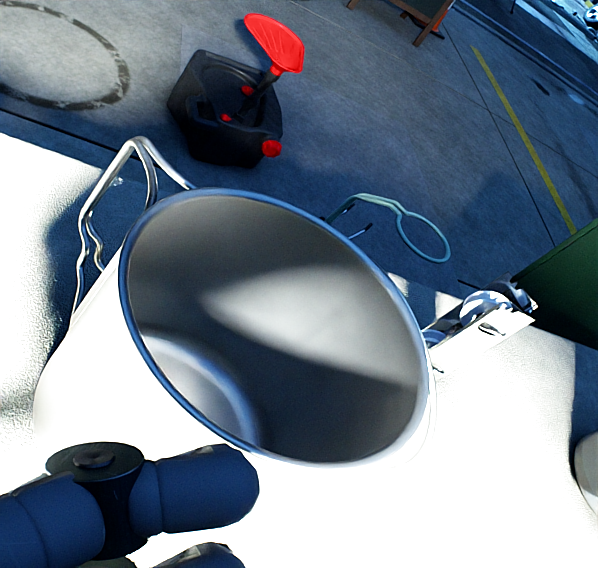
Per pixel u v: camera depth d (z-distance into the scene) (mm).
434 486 302
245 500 94
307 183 2154
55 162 297
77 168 302
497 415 365
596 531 350
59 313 248
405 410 189
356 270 220
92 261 273
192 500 91
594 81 7148
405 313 211
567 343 471
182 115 1932
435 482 304
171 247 213
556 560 316
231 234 218
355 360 226
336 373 233
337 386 231
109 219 294
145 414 155
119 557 89
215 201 198
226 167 1959
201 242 218
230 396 268
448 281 2268
